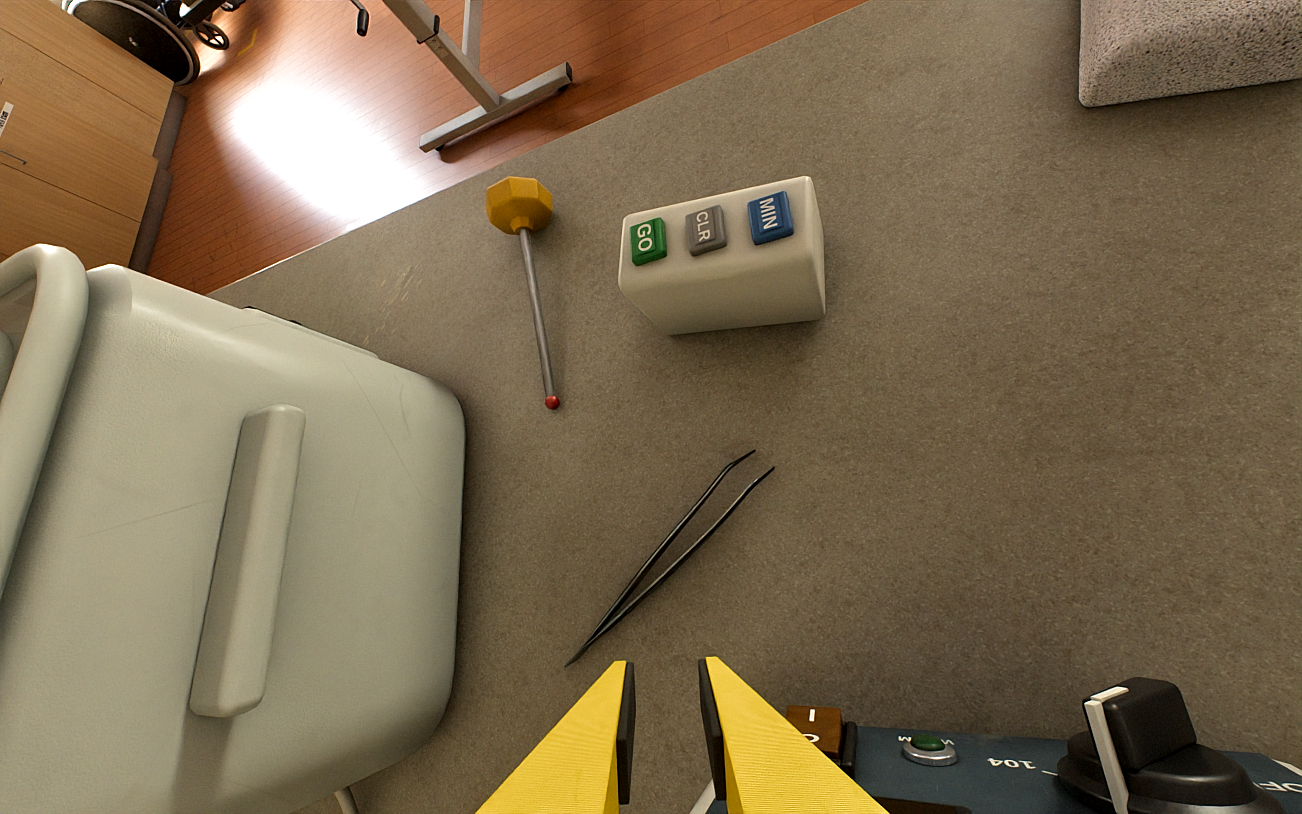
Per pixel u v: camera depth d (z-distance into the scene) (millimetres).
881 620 201
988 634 186
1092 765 122
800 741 85
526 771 81
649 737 227
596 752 85
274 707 188
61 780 138
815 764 79
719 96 305
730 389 253
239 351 200
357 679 219
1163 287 191
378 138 2186
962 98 242
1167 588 170
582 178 336
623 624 245
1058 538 185
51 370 151
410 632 247
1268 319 176
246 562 171
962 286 221
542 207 315
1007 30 241
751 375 251
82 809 141
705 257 205
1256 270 181
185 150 3110
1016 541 190
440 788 264
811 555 218
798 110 279
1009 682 180
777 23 1433
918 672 192
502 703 261
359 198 2125
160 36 3090
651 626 239
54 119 2577
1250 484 168
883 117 257
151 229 2933
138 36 3071
